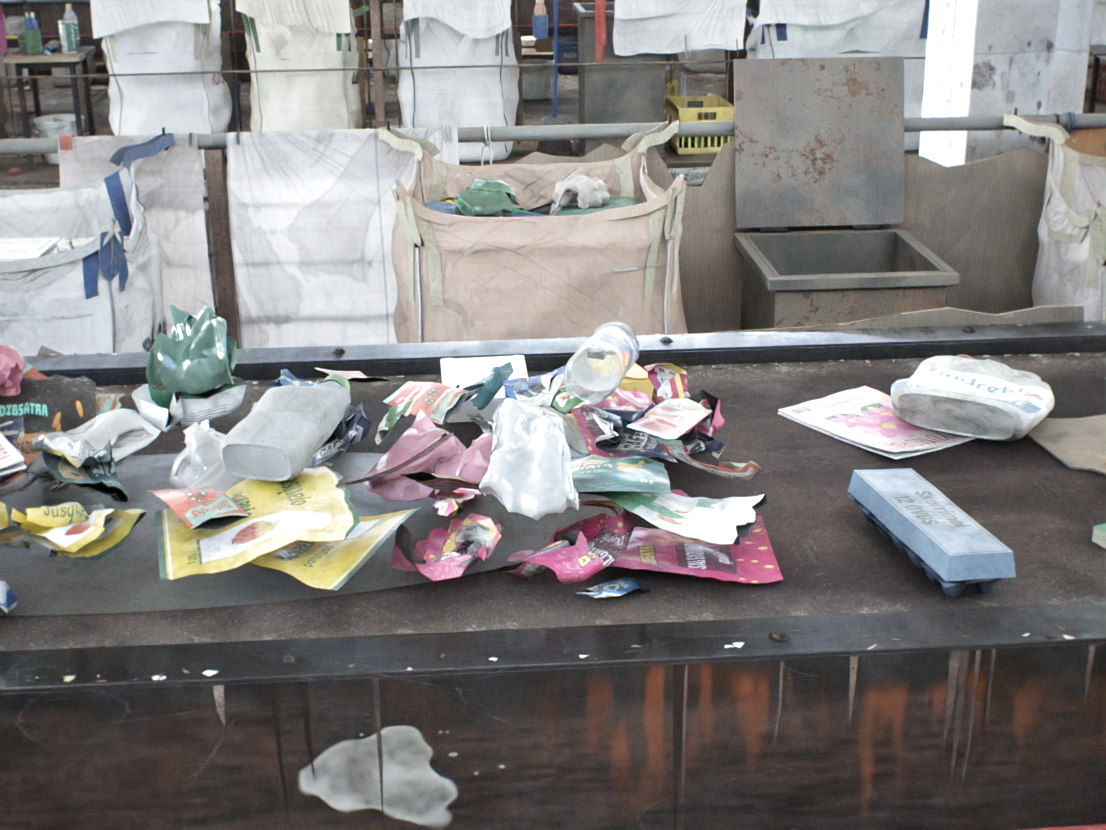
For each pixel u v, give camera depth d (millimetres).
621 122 8905
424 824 1789
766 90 4200
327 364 2760
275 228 4227
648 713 1756
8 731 1704
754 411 2585
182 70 8562
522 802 1788
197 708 1711
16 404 2282
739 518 1931
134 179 4155
